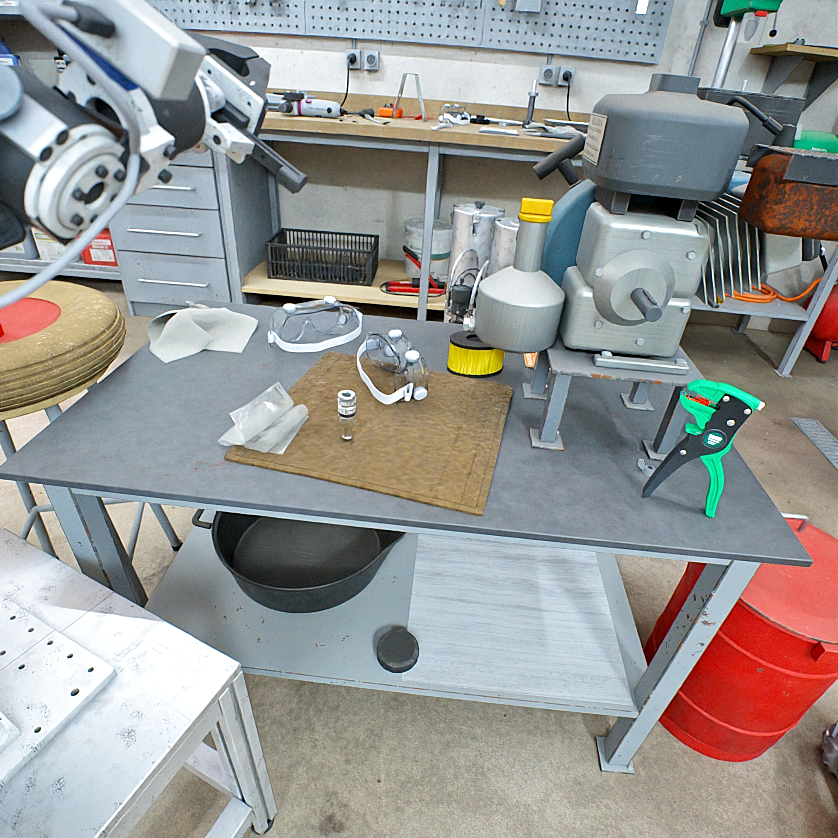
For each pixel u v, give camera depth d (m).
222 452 0.689
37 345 0.720
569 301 0.688
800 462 1.850
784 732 0.933
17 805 0.464
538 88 2.388
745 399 0.558
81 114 0.228
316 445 0.709
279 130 1.996
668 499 0.670
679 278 0.633
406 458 0.699
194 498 0.619
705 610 0.700
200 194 2.149
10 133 0.203
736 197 0.646
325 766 0.937
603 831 0.877
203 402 0.786
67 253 0.241
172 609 0.960
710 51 2.247
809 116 2.345
